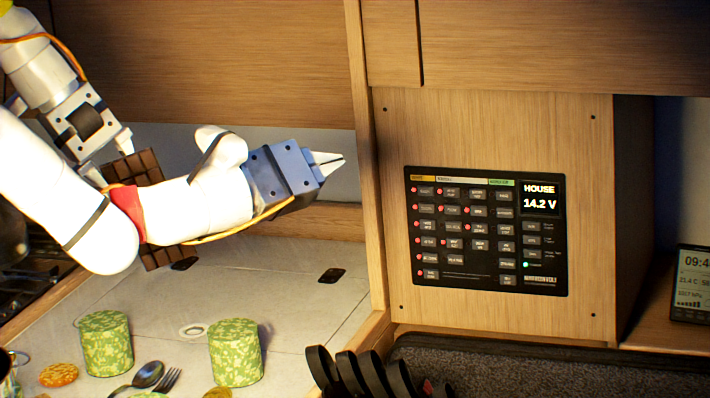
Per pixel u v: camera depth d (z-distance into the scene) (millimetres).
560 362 1987
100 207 1317
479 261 2028
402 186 2031
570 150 1906
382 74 1951
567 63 1838
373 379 1756
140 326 2170
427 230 2041
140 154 1589
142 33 2339
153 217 1380
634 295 2148
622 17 1783
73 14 2378
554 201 1942
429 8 1884
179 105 2368
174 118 2383
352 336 2031
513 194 1963
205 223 1400
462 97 1938
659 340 2029
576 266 1973
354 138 2464
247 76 2293
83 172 1563
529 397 2011
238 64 2291
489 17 1855
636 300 2167
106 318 2022
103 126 1560
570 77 1845
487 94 1921
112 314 2034
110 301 2274
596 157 1895
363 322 2074
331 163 1503
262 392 1927
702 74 1771
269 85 2284
